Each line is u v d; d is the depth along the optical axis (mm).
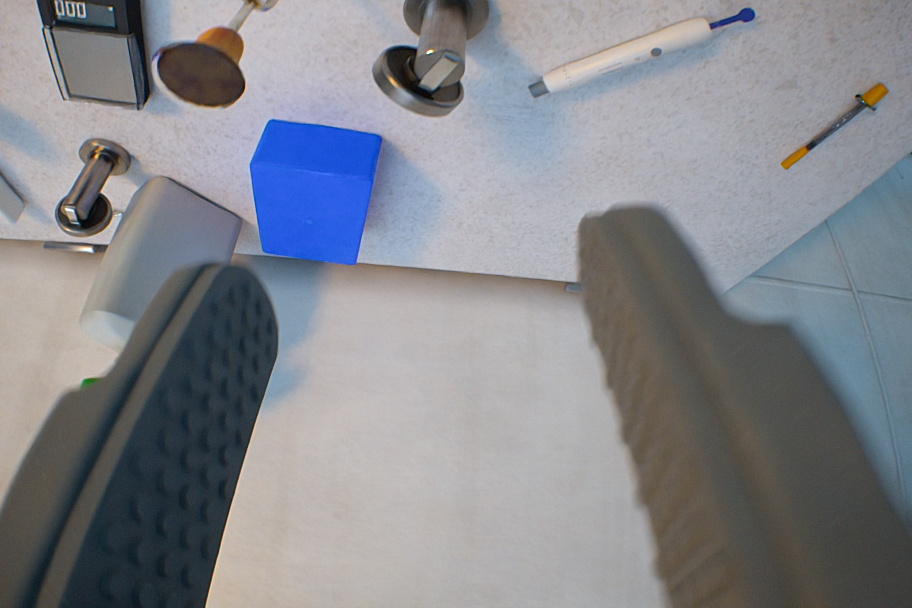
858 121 283
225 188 419
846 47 228
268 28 259
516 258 523
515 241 490
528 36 262
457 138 353
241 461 58
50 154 362
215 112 328
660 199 406
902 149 298
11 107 301
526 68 286
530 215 445
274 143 325
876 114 272
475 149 364
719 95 287
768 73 262
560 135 343
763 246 462
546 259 521
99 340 355
